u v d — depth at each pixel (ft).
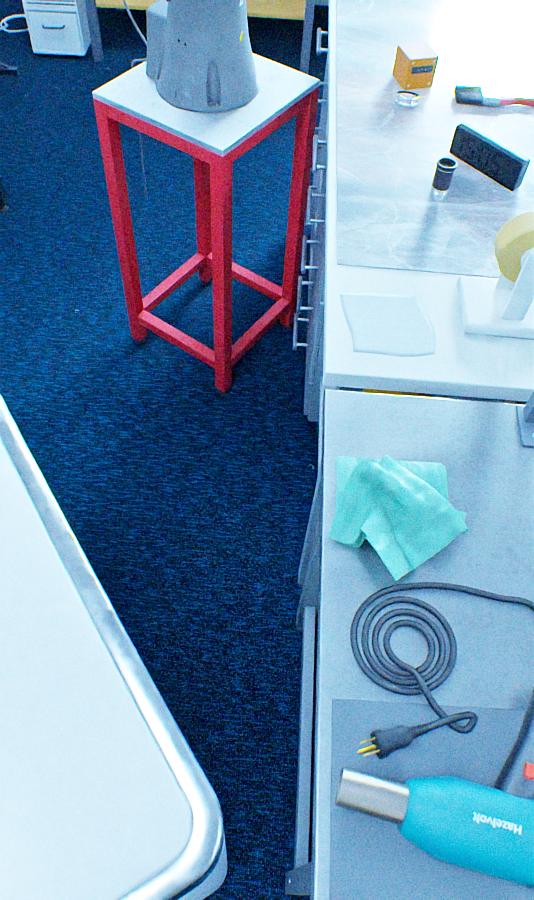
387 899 2.122
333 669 2.544
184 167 9.094
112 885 1.851
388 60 5.097
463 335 3.524
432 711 2.457
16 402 6.812
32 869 1.863
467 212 4.087
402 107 4.696
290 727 5.200
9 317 7.452
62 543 2.429
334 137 4.487
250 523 6.166
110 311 7.556
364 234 3.927
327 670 2.541
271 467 6.506
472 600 2.717
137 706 2.134
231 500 6.290
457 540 2.864
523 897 2.136
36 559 2.387
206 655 5.486
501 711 2.465
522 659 2.589
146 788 1.995
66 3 9.903
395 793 2.135
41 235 8.226
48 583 2.340
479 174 4.314
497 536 2.881
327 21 11.676
